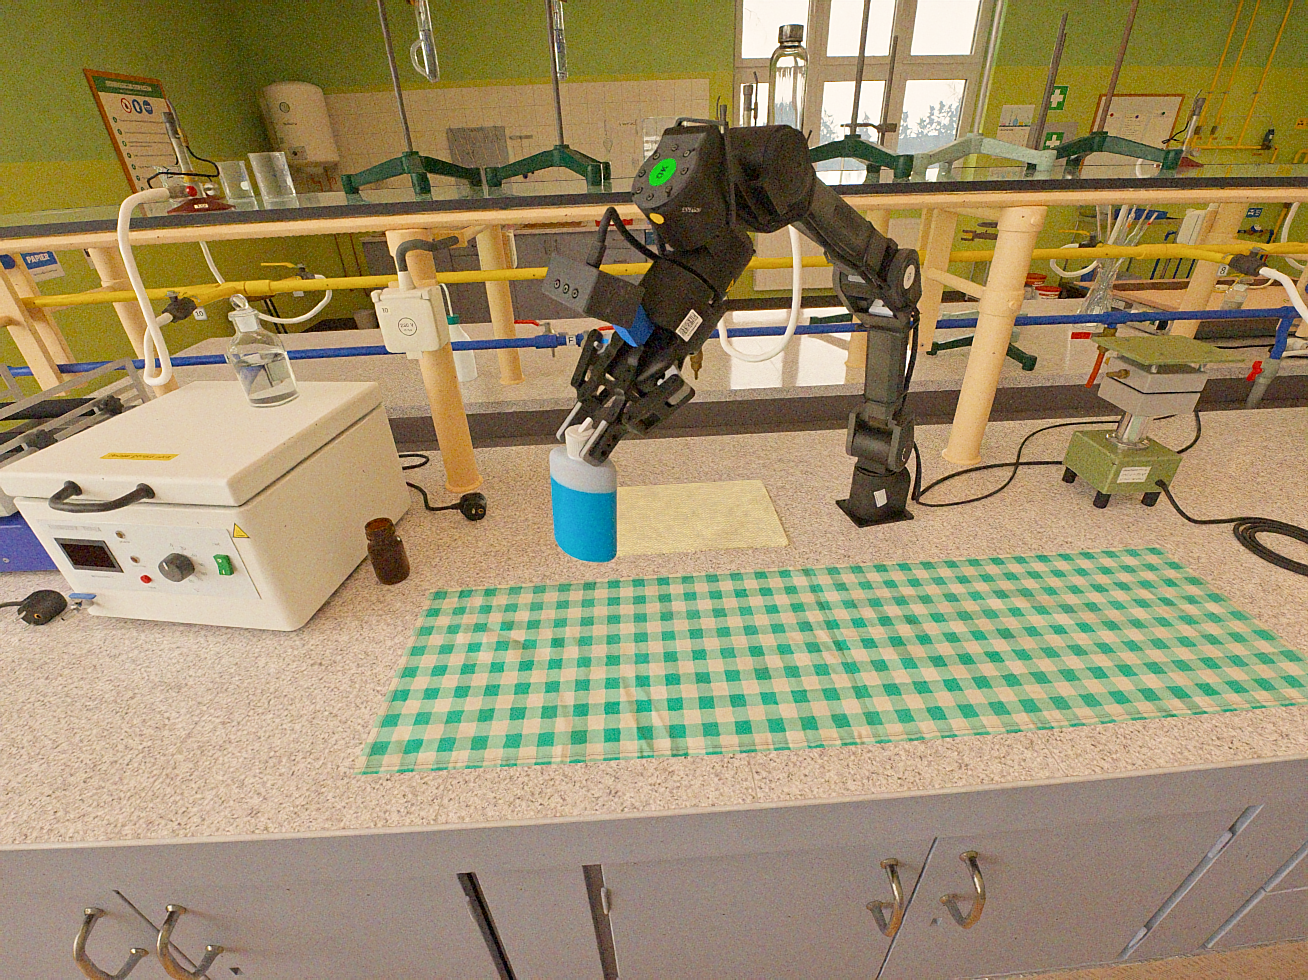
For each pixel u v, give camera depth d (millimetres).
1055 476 1037
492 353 1797
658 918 687
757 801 538
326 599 785
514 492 1049
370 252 4848
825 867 646
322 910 640
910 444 869
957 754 571
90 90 3200
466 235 979
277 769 580
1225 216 1437
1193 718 594
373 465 882
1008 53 4872
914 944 767
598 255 433
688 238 444
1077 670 654
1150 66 4961
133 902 615
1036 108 5092
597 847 554
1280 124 5233
